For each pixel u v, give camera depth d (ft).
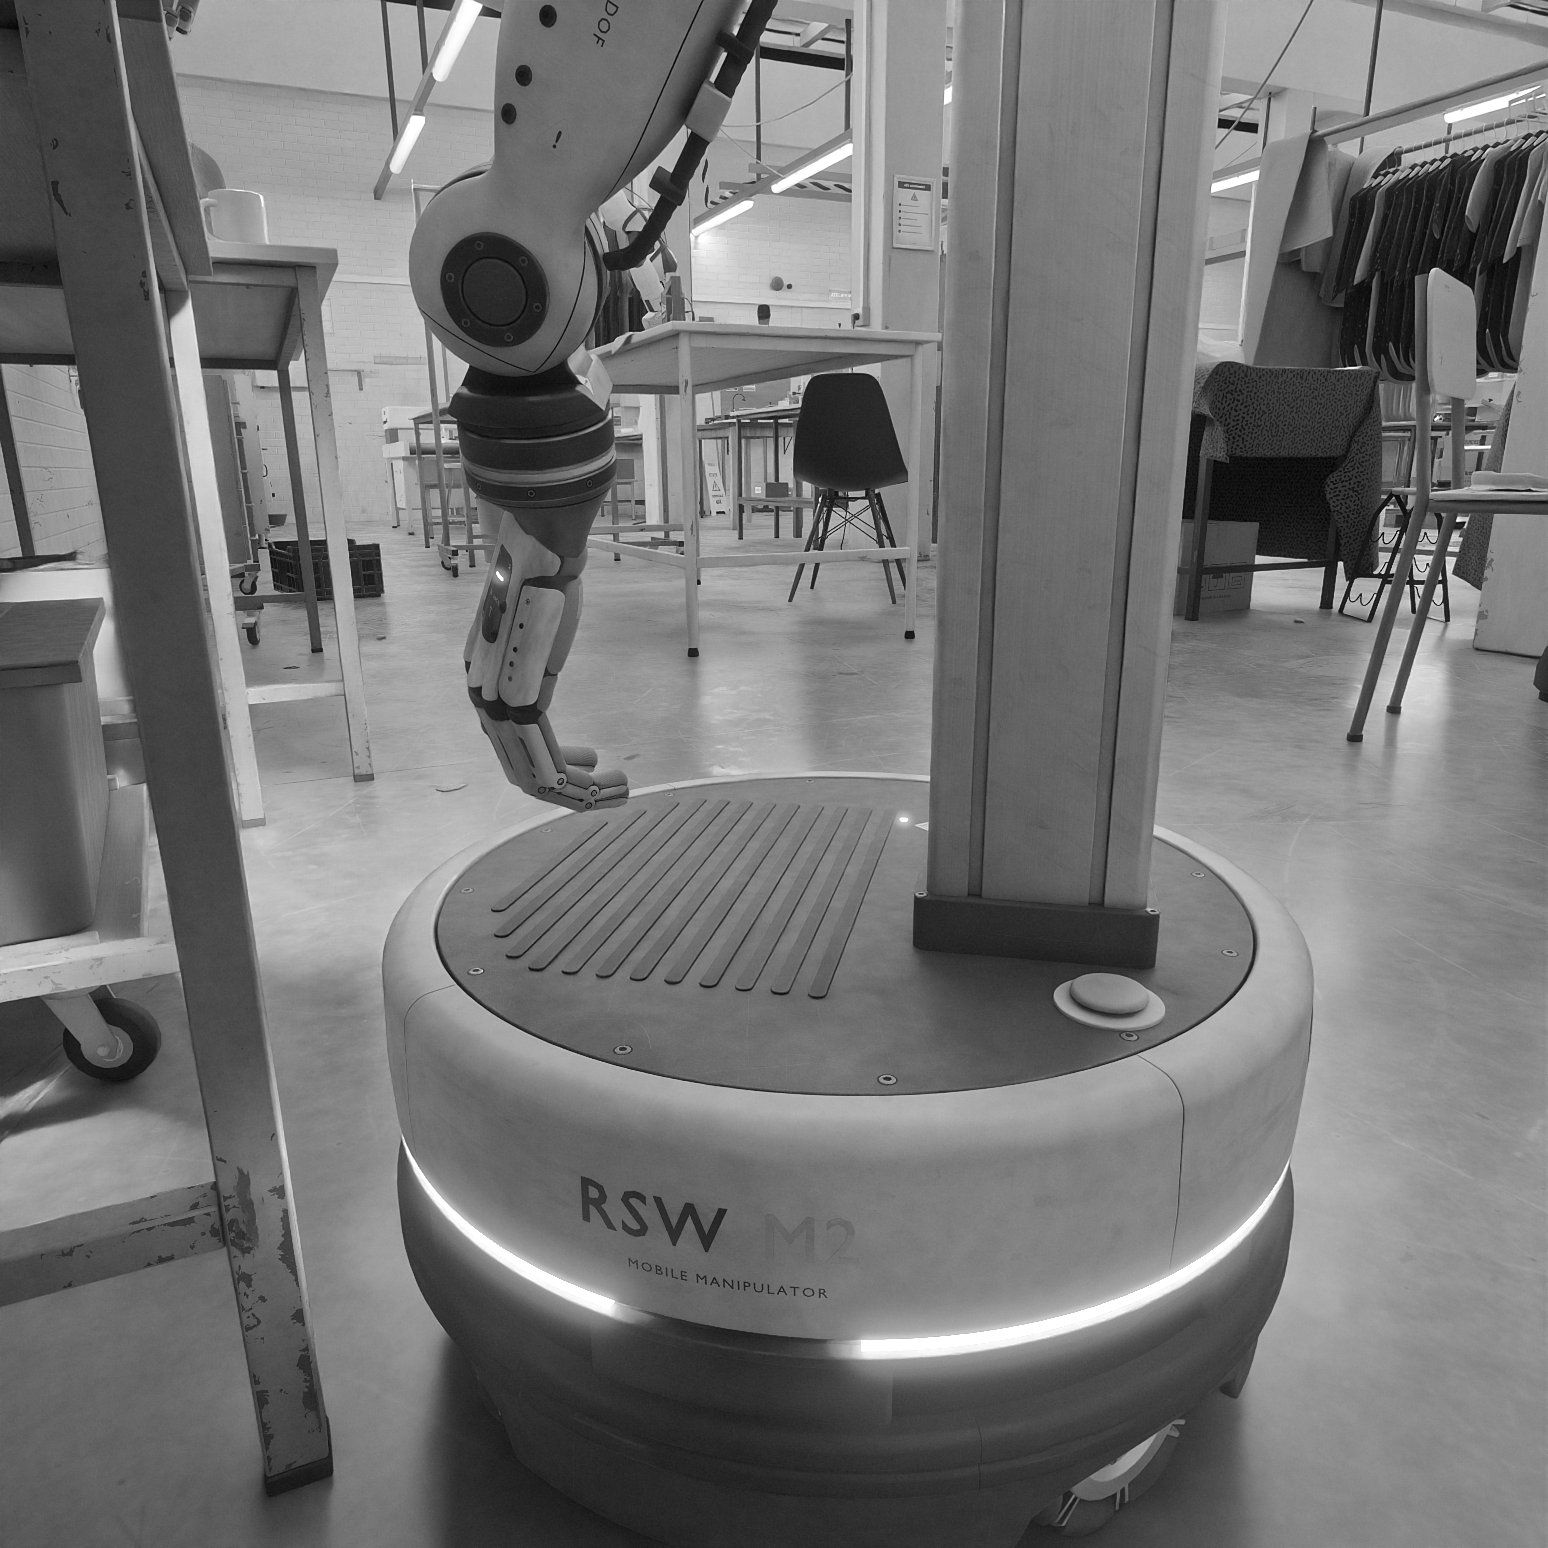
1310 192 15.735
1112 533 1.639
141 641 1.446
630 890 2.145
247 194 5.473
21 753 2.795
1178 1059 1.512
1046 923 1.804
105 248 1.329
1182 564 12.157
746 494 33.533
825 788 2.812
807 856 2.322
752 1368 1.474
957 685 1.752
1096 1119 1.409
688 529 9.619
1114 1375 1.557
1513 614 9.533
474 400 1.327
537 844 2.414
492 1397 1.756
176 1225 1.662
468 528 19.122
